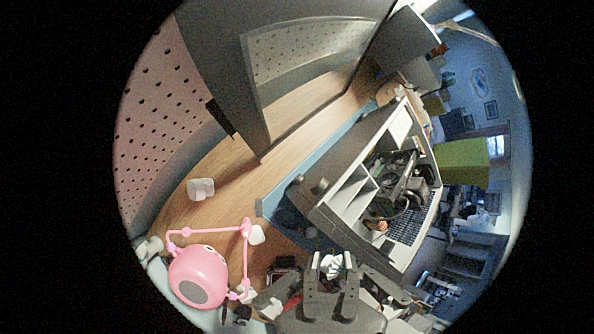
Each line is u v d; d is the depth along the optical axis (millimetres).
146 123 63
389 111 293
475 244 2478
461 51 1473
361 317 51
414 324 456
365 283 97
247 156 314
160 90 60
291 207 350
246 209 300
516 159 1151
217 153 280
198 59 61
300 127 382
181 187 226
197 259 145
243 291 236
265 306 61
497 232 1295
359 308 60
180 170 236
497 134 1699
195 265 129
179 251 147
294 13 88
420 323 426
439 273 2884
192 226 226
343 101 458
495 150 1985
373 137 232
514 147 1254
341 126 442
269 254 309
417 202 356
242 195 300
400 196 321
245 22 66
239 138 308
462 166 1598
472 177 1512
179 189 222
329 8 104
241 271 264
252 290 249
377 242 440
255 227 290
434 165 385
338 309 62
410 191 377
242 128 186
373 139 241
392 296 65
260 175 325
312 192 200
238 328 153
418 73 694
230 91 118
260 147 287
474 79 1638
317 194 196
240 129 184
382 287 78
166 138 111
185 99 103
